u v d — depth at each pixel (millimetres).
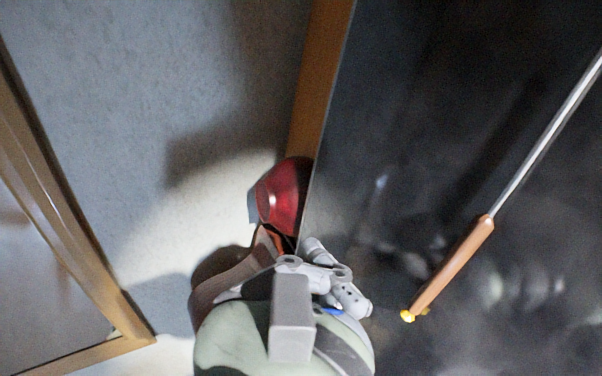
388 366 214
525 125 65
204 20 150
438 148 106
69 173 202
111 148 215
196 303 448
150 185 291
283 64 233
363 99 132
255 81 240
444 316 144
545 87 51
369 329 224
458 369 144
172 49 162
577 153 53
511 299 101
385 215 161
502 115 71
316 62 204
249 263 461
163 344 633
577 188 58
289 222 304
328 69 196
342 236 215
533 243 83
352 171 173
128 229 324
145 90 184
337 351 85
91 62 128
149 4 114
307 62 216
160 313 528
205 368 89
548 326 85
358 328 111
